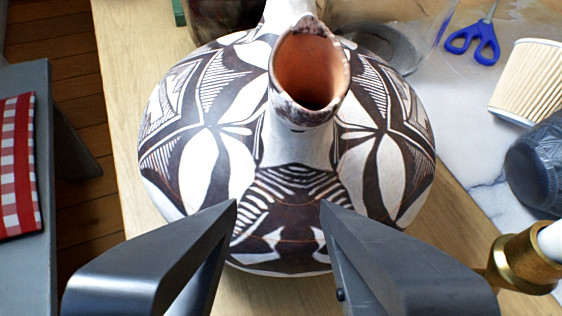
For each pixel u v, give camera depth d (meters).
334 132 0.195
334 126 0.196
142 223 0.327
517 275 0.192
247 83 0.227
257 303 0.288
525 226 0.337
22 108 0.776
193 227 0.104
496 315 0.067
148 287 0.070
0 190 0.641
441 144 0.396
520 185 0.325
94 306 0.068
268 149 0.189
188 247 0.088
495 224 0.337
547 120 0.314
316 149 0.184
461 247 0.324
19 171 0.672
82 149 1.107
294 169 0.189
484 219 0.343
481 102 0.440
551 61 0.342
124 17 0.528
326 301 0.291
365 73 0.245
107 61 0.465
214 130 0.213
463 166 0.378
